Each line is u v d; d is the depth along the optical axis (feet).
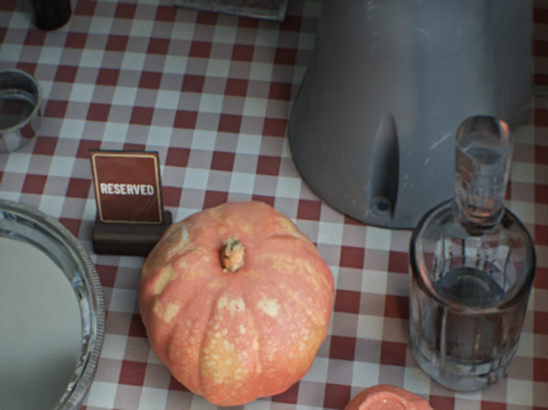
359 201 4.696
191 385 4.221
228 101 5.083
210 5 5.358
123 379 4.411
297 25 5.301
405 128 4.526
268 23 5.313
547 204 4.756
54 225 4.680
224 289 4.164
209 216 4.343
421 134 4.538
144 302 4.281
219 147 4.955
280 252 4.229
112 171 4.512
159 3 5.402
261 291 4.154
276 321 4.129
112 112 5.075
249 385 4.159
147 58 5.228
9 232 4.747
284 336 4.132
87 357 4.379
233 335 4.112
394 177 4.664
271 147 4.946
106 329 4.523
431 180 4.625
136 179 4.528
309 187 4.834
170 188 4.854
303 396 4.350
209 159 4.924
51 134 5.025
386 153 4.621
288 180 4.855
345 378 4.382
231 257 4.174
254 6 5.314
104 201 4.605
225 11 5.340
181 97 5.104
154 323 4.231
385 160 4.641
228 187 4.847
